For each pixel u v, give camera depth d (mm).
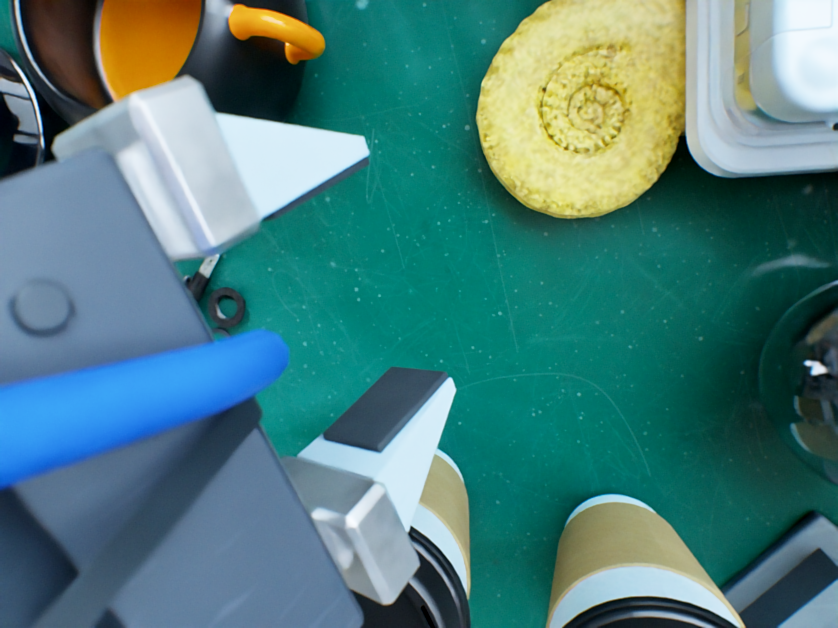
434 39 245
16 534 59
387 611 168
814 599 216
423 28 245
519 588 269
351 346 273
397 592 113
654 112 211
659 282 237
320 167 104
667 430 244
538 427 257
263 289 280
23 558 59
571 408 252
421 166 253
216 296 281
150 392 61
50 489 67
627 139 214
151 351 76
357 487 111
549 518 261
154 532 69
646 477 249
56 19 243
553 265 246
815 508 234
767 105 165
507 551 268
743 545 243
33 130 275
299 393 283
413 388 134
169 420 64
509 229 248
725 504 242
